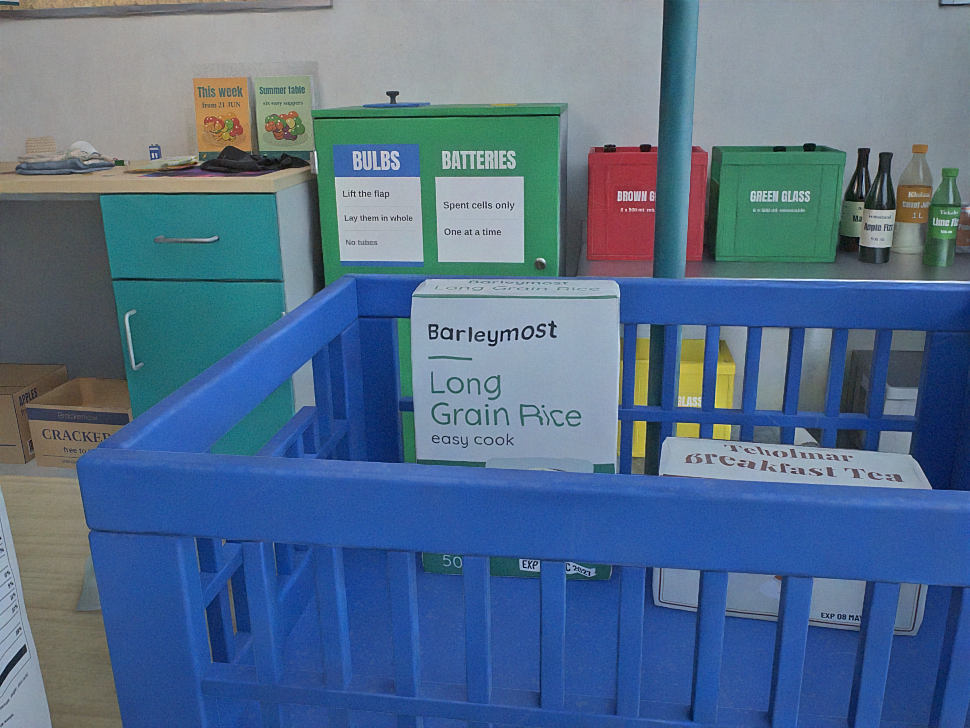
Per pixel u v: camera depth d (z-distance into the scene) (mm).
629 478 269
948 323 512
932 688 411
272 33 2260
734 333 2337
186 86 2333
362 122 1942
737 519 260
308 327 475
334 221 2021
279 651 309
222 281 1940
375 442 594
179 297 1955
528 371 469
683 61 526
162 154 2401
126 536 298
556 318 459
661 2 2112
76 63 2355
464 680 423
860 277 1843
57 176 1998
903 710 397
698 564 267
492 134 1912
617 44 2155
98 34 2322
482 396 476
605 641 450
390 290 559
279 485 281
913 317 514
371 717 399
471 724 300
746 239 2004
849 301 517
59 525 601
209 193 1891
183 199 1883
